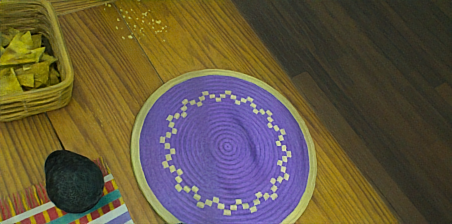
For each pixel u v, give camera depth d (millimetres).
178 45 712
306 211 612
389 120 1717
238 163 620
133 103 636
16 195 534
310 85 1718
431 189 1593
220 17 766
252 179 611
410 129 1717
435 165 1654
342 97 1723
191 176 592
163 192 571
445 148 1707
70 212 508
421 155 1663
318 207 619
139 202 563
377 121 1701
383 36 1961
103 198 552
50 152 570
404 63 1902
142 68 671
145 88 654
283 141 656
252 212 587
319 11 1952
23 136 573
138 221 550
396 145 1661
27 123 583
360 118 1689
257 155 632
